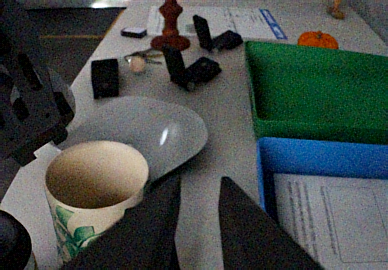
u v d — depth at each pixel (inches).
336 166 17.80
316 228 14.97
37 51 8.83
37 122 8.21
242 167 18.47
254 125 20.05
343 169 17.85
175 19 28.57
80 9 153.11
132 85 24.55
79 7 152.46
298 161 17.80
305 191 16.73
